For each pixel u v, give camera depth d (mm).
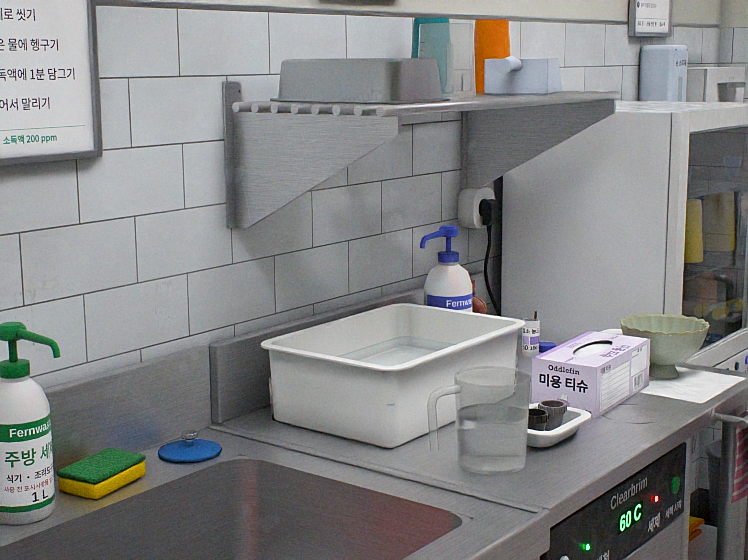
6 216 1550
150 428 1767
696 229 2592
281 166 1810
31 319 1599
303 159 1781
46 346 1623
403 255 2274
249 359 1925
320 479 1650
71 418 1645
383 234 2215
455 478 1636
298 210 2014
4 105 1518
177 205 1789
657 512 1869
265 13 1898
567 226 2403
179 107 1771
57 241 1619
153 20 1713
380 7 2137
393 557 1587
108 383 1692
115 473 1590
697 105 2495
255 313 1955
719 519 2190
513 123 2330
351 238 2139
